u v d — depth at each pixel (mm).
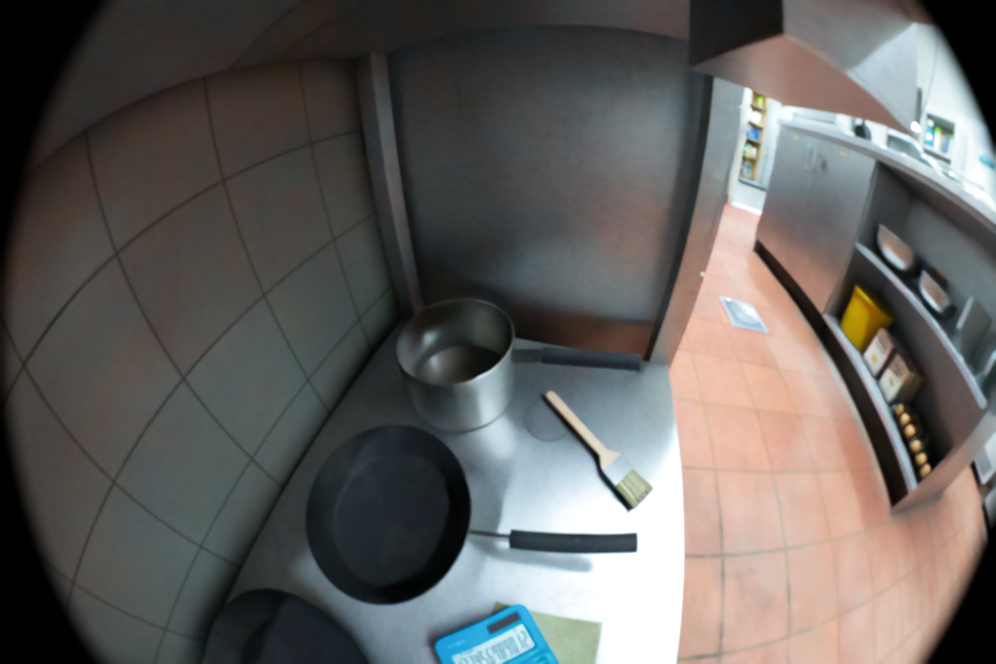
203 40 63
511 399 457
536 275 542
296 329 355
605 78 310
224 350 238
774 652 198
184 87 98
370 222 479
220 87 141
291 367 352
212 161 172
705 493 506
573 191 430
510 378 422
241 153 206
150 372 137
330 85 295
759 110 3514
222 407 235
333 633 192
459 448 395
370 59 304
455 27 265
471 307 492
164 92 78
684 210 388
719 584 355
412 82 372
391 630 212
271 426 316
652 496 325
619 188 404
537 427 418
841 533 304
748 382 722
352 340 486
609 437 398
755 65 90
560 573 268
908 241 355
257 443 289
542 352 373
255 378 288
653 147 349
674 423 405
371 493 334
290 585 223
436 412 387
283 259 313
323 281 396
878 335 481
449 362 514
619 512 316
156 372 145
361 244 468
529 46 306
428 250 573
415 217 533
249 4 65
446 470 355
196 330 197
